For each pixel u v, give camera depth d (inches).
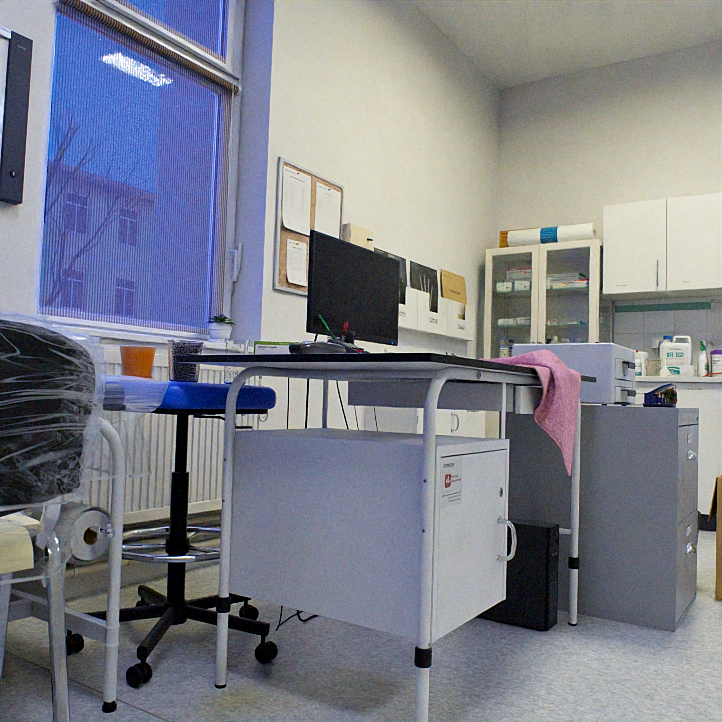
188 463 102.50
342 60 144.51
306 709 62.59
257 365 70.01
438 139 181.01
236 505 67.81
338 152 143.29
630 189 192.58
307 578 62.57
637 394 166.79
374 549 58.87
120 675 68.59
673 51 188.18
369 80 153.22
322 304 80.37
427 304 169.46
